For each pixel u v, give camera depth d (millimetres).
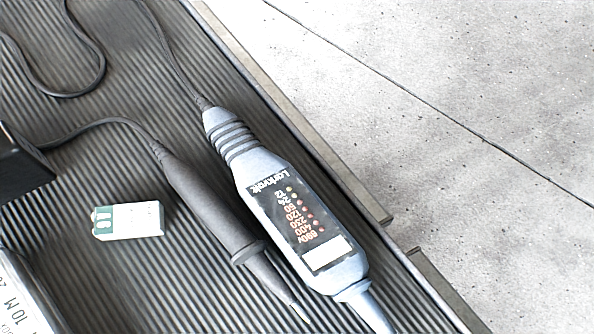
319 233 409
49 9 525
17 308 381
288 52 1516
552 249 1296
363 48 1522
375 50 1520
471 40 1535
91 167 459
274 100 532
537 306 1243
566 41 1536
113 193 450
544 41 1535
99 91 489
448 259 1285
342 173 502
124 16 522
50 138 470
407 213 1330
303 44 1527
